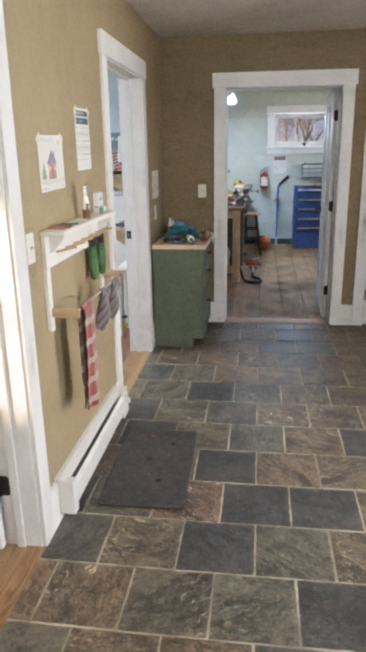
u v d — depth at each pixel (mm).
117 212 5655
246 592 2045
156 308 4546
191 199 4977
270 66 4571
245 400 3619
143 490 2665
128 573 2150
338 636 1851
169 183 4961
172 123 4806
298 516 2466
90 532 2386
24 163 2032
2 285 1972
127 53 3439
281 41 4506
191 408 3522
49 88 2252
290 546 2280
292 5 3648
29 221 2090
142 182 4121
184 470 2826
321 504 2544
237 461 2911
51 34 2256
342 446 3043
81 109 2658
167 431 3223
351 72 4485
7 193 1876
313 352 4448
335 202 4854
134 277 4334
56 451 2436
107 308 2678
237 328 5084
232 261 6712
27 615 1958
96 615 1954
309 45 4487
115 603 2005
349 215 4840
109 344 3277
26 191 2056
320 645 1819
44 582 2109
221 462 2904
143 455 2973
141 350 4522
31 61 2068
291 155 9123
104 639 1856
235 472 2812
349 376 3967
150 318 4437
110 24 3124
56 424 2428
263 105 8953
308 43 4484
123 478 2766
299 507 2527
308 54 4508
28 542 2298
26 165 2050
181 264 4410
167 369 4154
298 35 4476
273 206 9403
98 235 2625
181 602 2005
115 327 3364
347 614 1938
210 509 2526
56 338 2404
